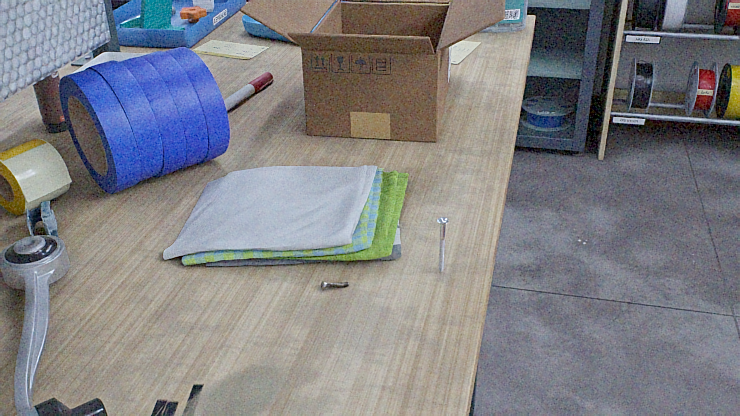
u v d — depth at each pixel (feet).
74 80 2.227
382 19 3.169
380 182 2.369
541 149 9.356
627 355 6.026
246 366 1.697
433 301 1.894
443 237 1.941
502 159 2.585
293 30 2.663
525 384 5.762
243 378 1.661
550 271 7.062
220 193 2.337
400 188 2.369
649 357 6.001
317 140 2.749
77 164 2.613
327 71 2.642
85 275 2.023
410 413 1.563
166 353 1.741
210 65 3.494
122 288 1.968
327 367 1.689
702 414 5.460
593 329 6.315
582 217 7.908
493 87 3.181
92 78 2.240
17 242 1.950
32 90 3.253
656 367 5.899
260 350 1.744
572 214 7.966
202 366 1.700
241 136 2.792
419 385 1.634
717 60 9.337
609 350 6.082
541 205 8.144
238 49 3.686
